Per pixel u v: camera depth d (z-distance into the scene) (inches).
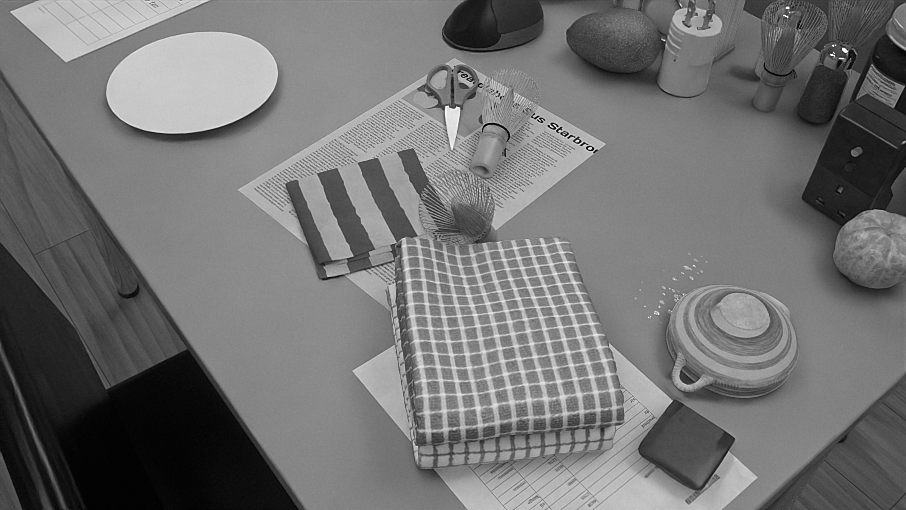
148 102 34.19
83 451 22.06
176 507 33.51
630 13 34.15
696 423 23.59
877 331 26.73
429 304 23.70
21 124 78.49
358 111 34.04
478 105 34.35
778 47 31.51
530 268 25.17
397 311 25.16
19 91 34.73
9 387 20.93
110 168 31.60
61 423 21.60
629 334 26.57
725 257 28.82
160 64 35.94
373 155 32.21
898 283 28.10
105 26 37.94
